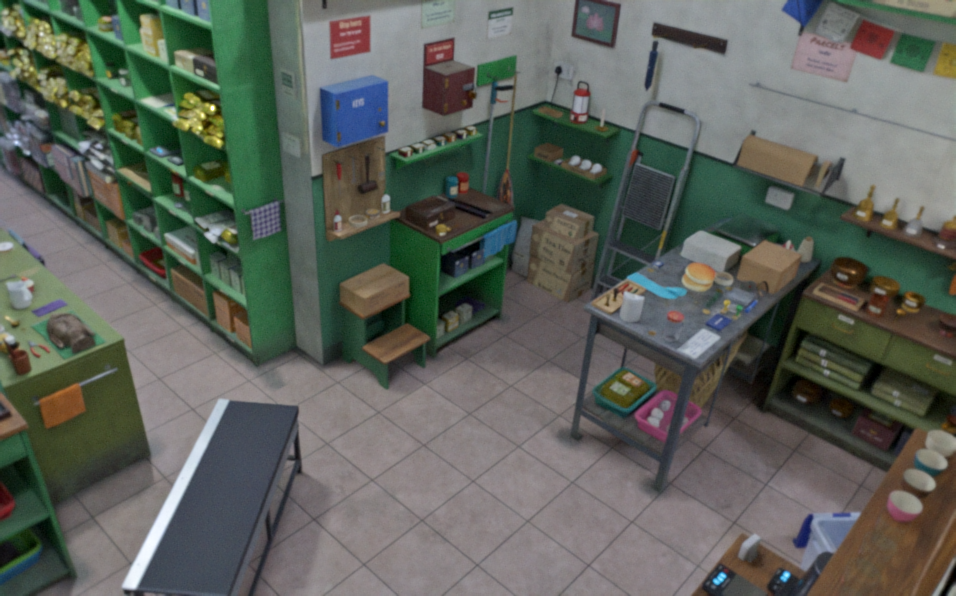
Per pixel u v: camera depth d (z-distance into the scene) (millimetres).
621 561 3334
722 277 3826
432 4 3833
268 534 3183
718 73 4047
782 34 3753
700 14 3995
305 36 3363
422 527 3426
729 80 4020
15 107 5356
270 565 3212
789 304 4261
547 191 5163
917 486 1785
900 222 3694
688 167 4320
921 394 3764
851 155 3743
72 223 5559
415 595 3132
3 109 5682
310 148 3641
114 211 4914
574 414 3894
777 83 3857
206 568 2718
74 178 5031
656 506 3610
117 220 5168
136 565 2711
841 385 3906
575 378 4387
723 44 3951
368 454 3786
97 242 5354
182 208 4323
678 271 3851
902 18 3383
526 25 4442
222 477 3080
